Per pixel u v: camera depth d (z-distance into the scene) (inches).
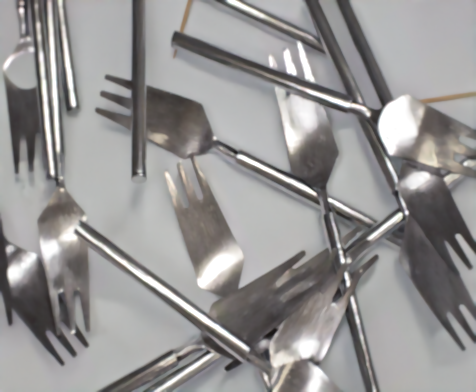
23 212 25.77
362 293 25.70
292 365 24.30
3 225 25.72
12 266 25.37
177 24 26.45
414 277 24.89
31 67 26.22
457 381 25.45
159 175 25.95
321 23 25.97
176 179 25.95
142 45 25.43
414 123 25.09
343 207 25.60
